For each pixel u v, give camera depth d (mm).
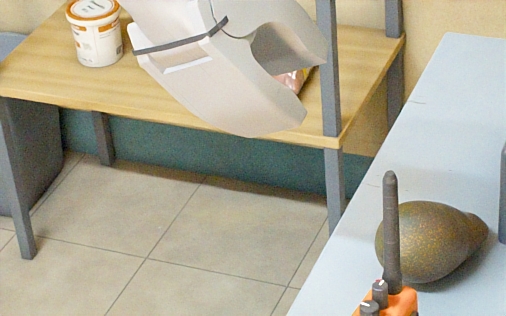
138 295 2454
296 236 2564
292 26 916
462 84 1294
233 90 896
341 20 2418
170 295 2446
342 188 2170
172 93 935
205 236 2589
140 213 2673
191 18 868
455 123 1236
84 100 2265
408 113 1258
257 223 2610
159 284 2476
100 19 2294
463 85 1292
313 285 1055
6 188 2480
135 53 919
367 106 2505
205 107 931
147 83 2293
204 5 863
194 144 2735
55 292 2482
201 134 2712
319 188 2668
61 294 2476
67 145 2886
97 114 2751
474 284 1039
